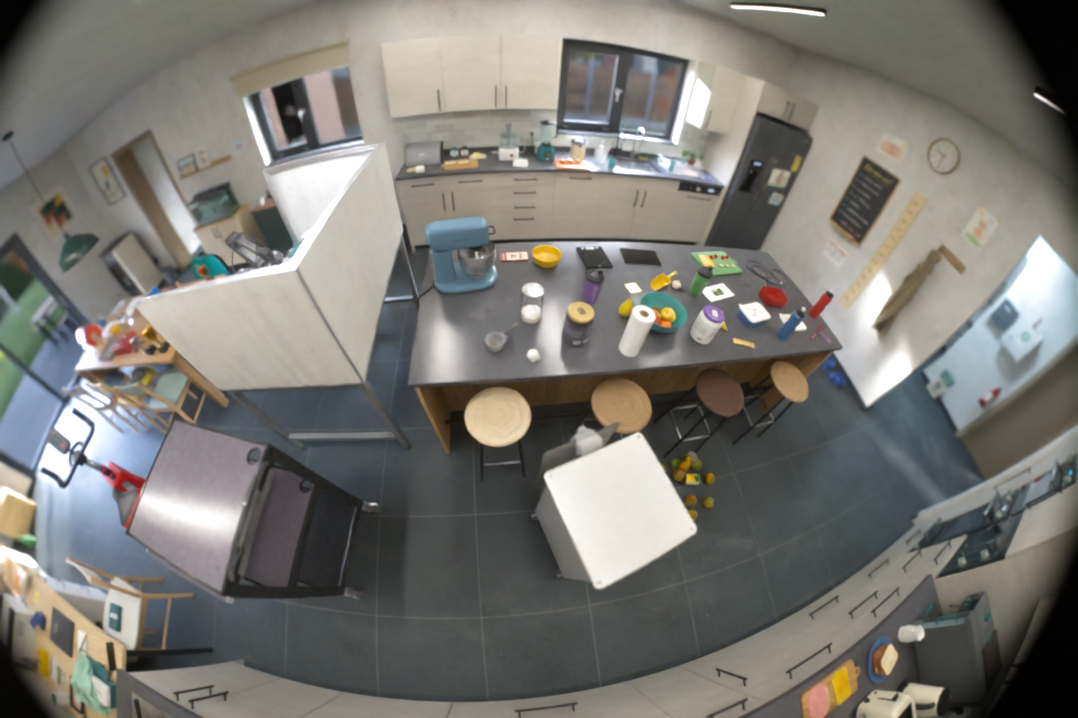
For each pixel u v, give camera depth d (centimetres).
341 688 105.5
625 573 87.8
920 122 104.8
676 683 92.3
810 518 161.6
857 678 43.5
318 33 184.7
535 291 138.6
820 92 194.4
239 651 104.8
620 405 154.1
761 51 208.1
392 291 300.9
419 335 144.8
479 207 306.7
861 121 162.5
